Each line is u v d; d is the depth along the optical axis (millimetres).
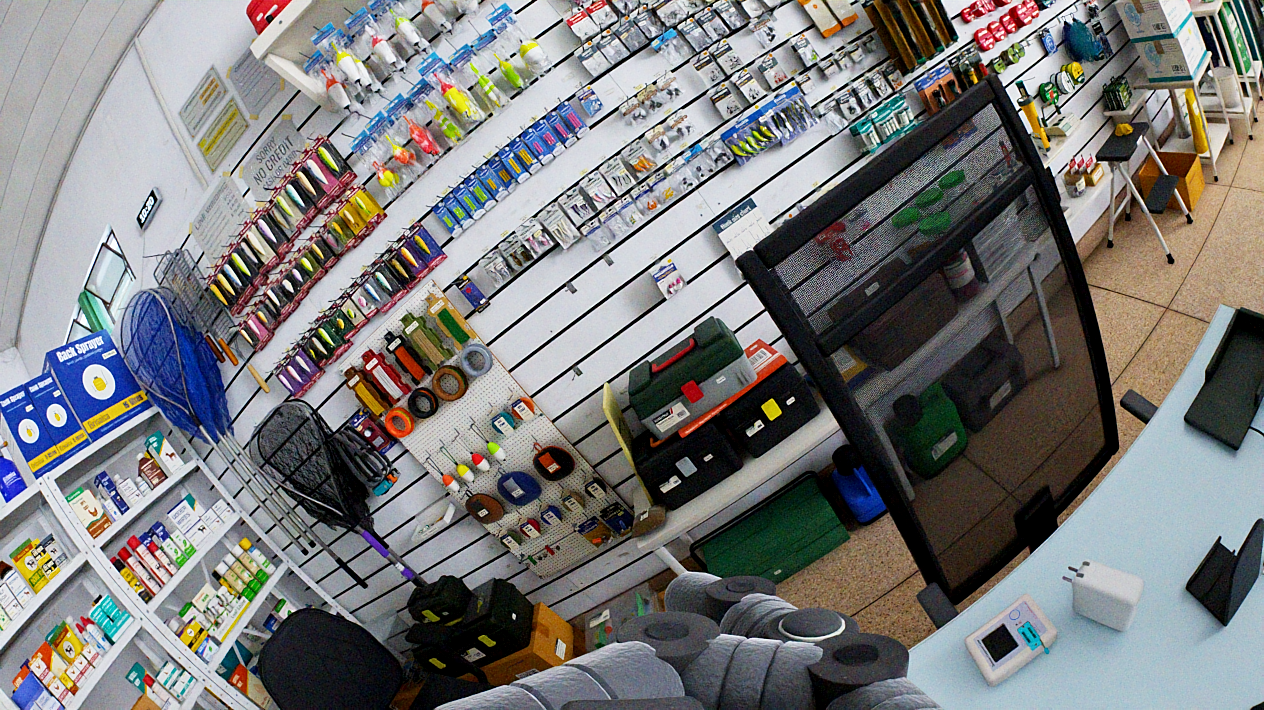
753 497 1703
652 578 1803
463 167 1364
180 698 857
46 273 1327
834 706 64
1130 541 301
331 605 1752
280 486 1534
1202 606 168
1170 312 968
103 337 1331
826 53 1297
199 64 1192
